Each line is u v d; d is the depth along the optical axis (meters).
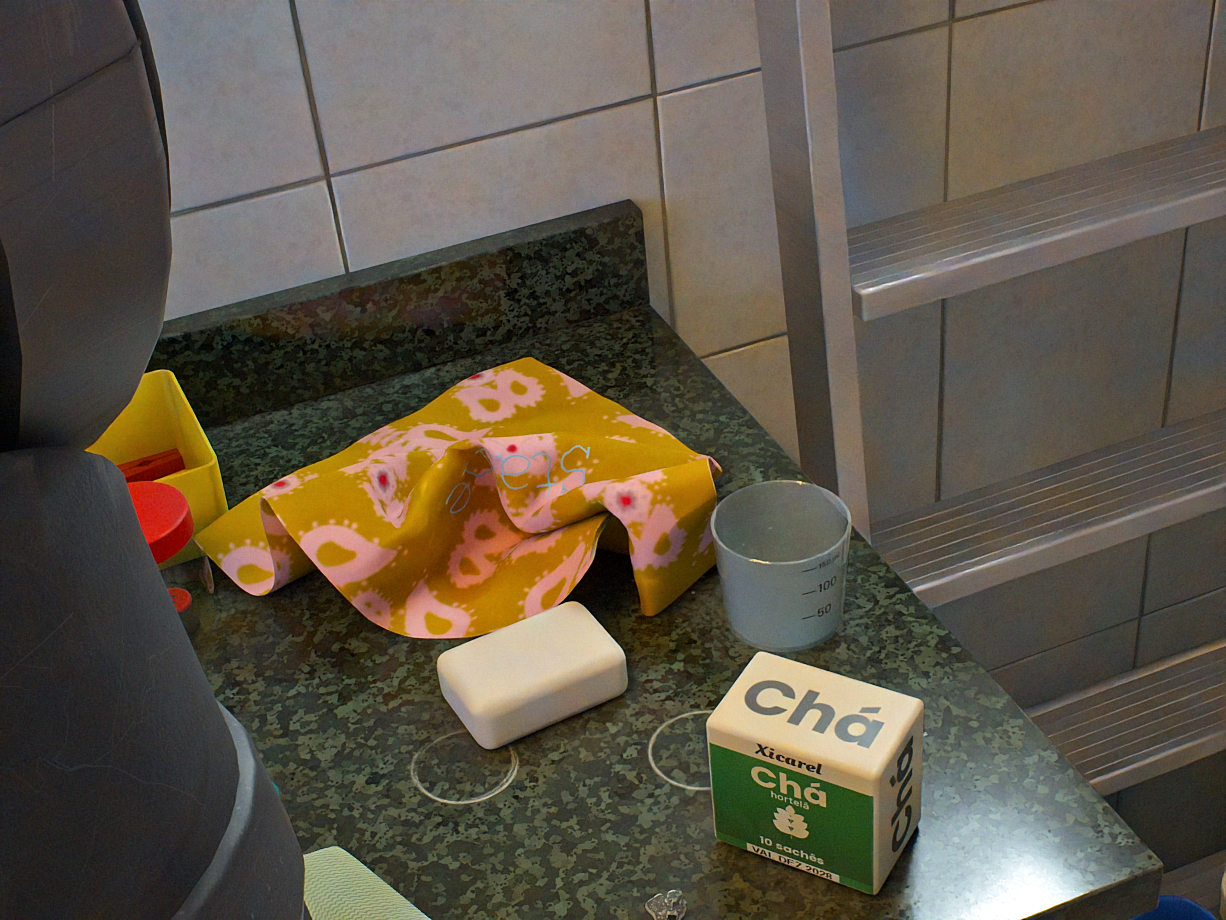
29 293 0.134
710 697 0.855
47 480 0.141
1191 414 1.442
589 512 0.889
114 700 0.149
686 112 1.108
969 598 1.460
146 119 0.138
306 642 0.911
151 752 0.153
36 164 0.130
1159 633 1.584
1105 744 1.372
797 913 0.747
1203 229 1.335
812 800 0.731
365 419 1.071
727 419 1.041
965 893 0.748
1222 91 1.268
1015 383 1.346
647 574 0.885
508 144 1.073
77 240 0.136
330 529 0.883
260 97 0.997
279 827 0.174
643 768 0.821
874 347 1.272
